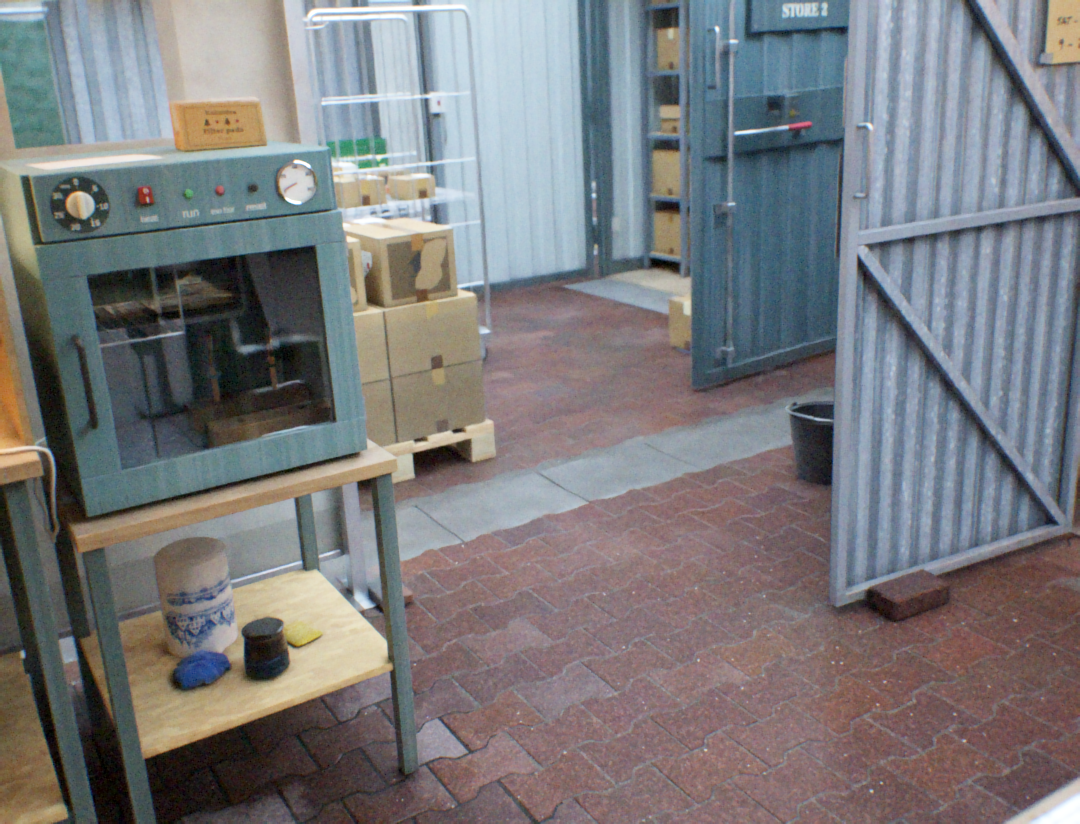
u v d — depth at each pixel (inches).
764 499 143.30
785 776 89.30
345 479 82.26
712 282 186.96
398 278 150.86
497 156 271.55
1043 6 107.64
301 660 90.49
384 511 85.13
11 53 293.27
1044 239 115.67
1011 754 90.38
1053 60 109.02
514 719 98.84
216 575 91.26
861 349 107.73
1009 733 93.13
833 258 204.54
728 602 117.35
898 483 114.54
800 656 106.42
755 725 96.08
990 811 83.92
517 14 265.28
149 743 80.64
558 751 94.02
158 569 90.36
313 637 93.30
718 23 175.03
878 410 110.72
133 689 87.90
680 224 281.56
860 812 84.69
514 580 124.89
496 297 277.45
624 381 198.87
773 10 179.96
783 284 197.73
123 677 77.32
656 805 86.74
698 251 181.53
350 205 196.56
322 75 270.33
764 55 181.79
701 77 173.59
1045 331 118.93
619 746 94.27
